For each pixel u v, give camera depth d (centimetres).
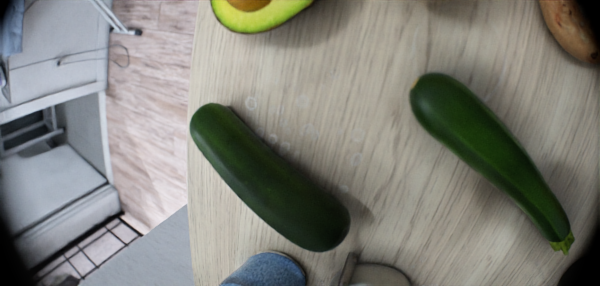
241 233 27.9
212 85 23.7
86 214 172.1
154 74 147.4
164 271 38.0
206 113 20.7
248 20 17.1
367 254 23.2
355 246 23.4
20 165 166.8
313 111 21.1
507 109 15.6
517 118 15.5
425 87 14.7
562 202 15.0
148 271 36.9
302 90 20.9
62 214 153.7
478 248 19.2
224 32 21.7
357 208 22.2
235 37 21.5
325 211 18.8
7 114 94.1
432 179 19.2
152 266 38.1
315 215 18.6
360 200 21.9
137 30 140.6
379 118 19.4
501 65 15.0
